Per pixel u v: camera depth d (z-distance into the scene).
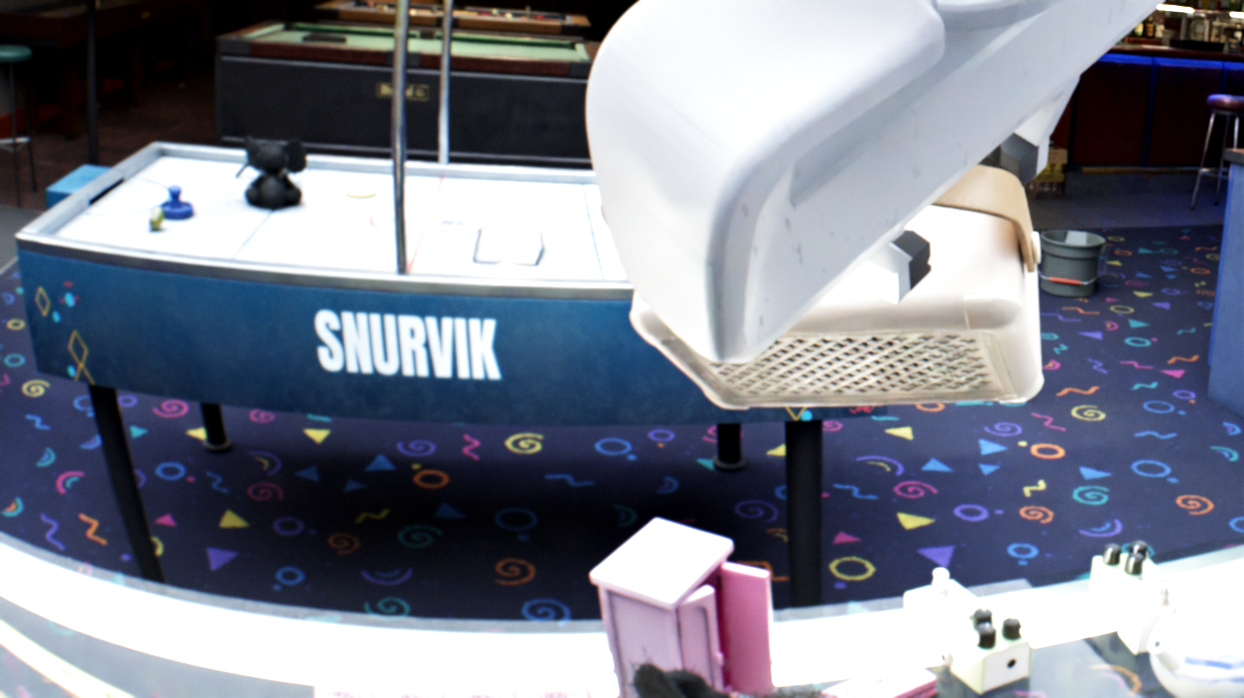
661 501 2.423
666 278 0.208
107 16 4.313
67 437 1.480
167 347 1.208
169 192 1.470
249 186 1.712
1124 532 2.673
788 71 0.198
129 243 1.261
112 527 1.294
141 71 6.171
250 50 4.006
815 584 2.007
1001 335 0.329
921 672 0.617
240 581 1.421
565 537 2.123
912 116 0.241
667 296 0.213
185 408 1.977
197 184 1.724
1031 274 0.384
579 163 5.074
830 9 0.212
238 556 1.500
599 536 2.172
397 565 1.760
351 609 1.533
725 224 0.189
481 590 1.794
